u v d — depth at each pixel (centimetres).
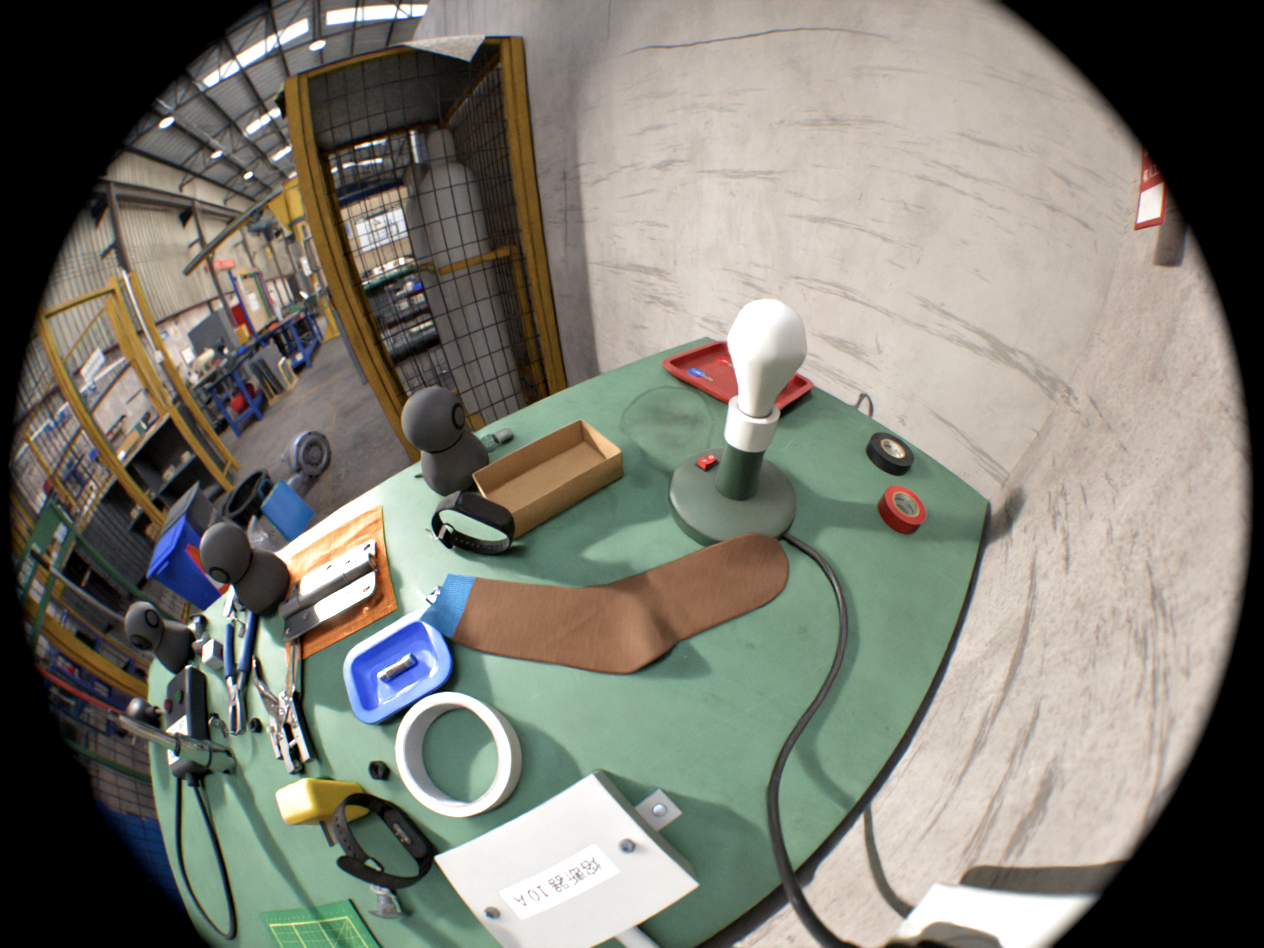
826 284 42.4
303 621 23.1
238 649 20.8
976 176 14.4
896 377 41.2
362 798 12.9
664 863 11.4
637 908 9.3
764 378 21.4
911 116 14.7
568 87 45.2
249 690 18.0
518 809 16.3
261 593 22.8
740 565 28.7
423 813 15.0
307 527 135.6
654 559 30.2
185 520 75.2
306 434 149.4
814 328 48.7
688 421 43.6
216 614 23.0
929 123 13.7
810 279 44.0
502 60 40.0
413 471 39.7
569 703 21.9
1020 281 18.0
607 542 31.6
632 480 36.8
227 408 320.1
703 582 28.1
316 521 138.3
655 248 64.9
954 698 16.1
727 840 14.4
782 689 21.6
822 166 29.7
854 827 13.4
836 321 44.8
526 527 32.1
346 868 6.4
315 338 388.7
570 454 39.8
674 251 61.7
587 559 30.4
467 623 25.9
